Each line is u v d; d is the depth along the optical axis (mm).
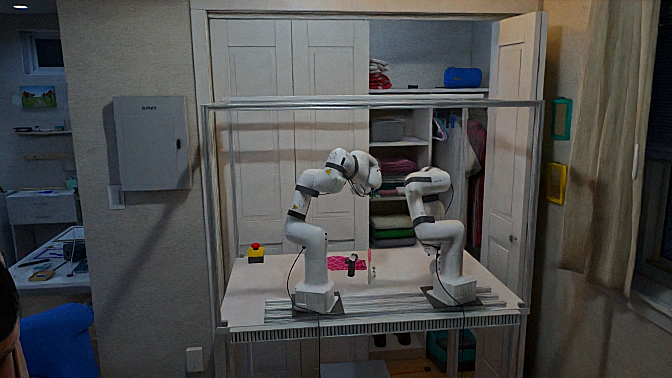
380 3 2233
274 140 2357
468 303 1700
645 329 1770
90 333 3433
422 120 2901
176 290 2382
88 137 2187
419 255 2270
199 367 2443
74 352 1753
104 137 2197
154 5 2118
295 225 1689
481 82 2970
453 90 2755
